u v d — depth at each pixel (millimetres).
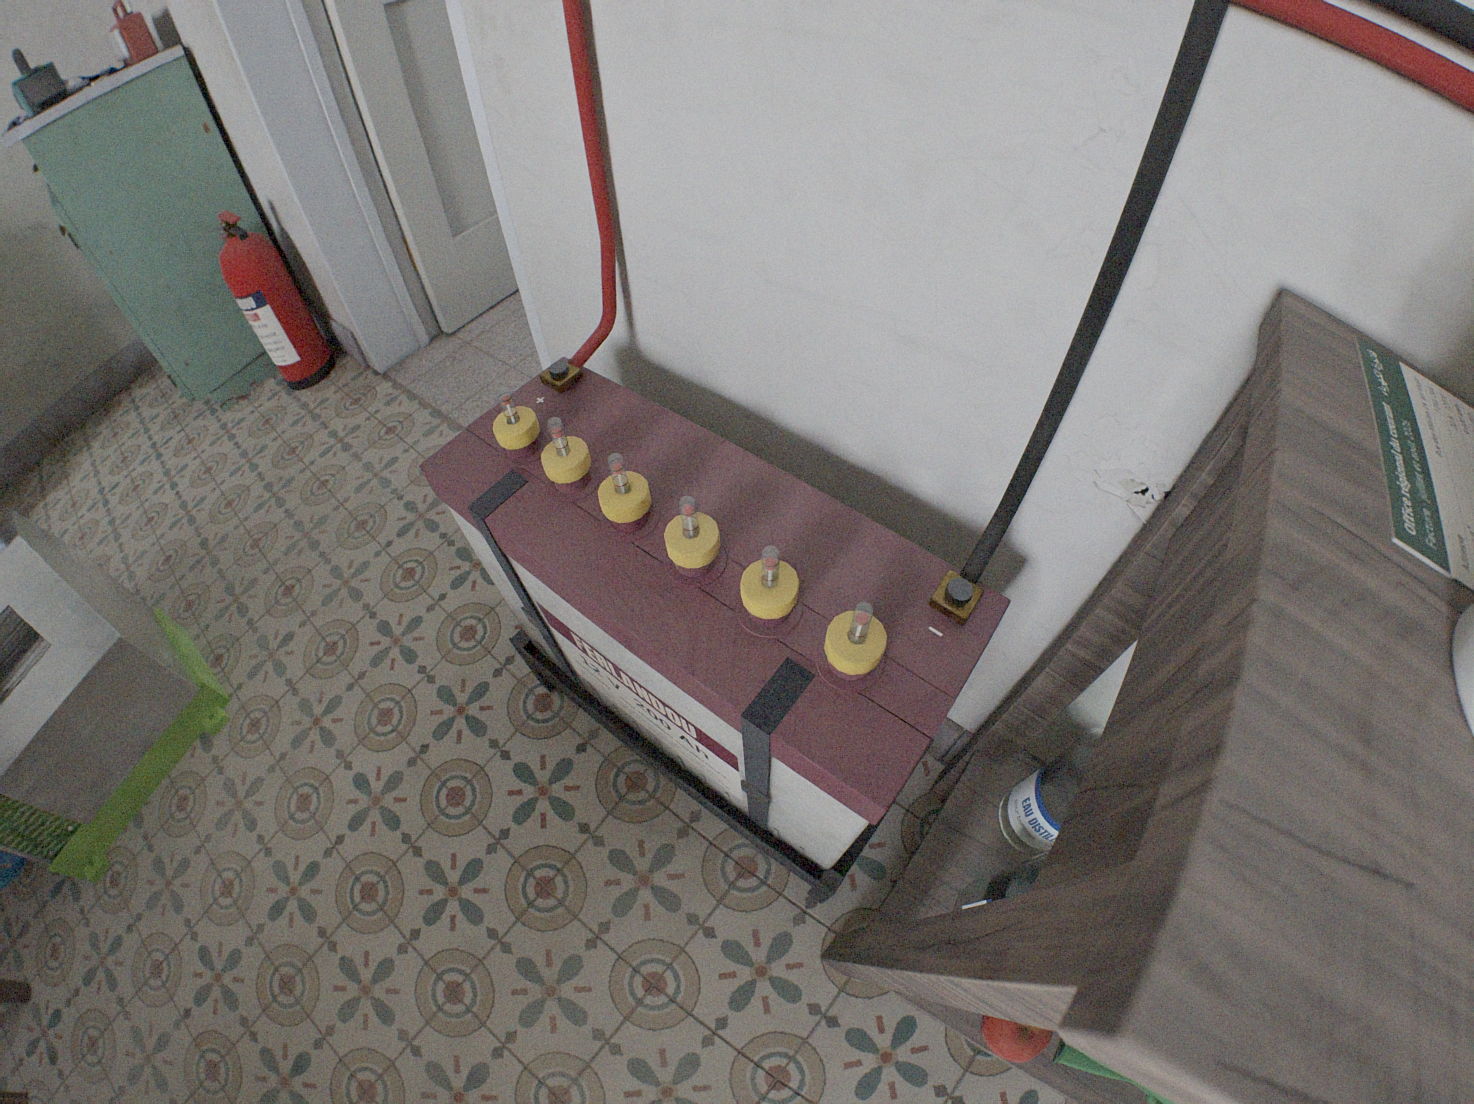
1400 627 127
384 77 958
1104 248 305
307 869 758
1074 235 311
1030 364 392
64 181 747
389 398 1353
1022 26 243
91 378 1357
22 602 551
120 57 772
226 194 1074
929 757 891
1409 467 163
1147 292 306
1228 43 191
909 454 527
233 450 1272
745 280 498
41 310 1134
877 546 487
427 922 735
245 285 1117
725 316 545
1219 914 93
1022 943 177
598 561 477
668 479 525
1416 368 207
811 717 408
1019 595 558
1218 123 219
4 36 684
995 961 188
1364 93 166
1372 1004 78
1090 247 310
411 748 881
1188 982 86
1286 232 232
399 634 994
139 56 755
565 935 741
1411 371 202
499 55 453
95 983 597
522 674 959
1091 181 282
